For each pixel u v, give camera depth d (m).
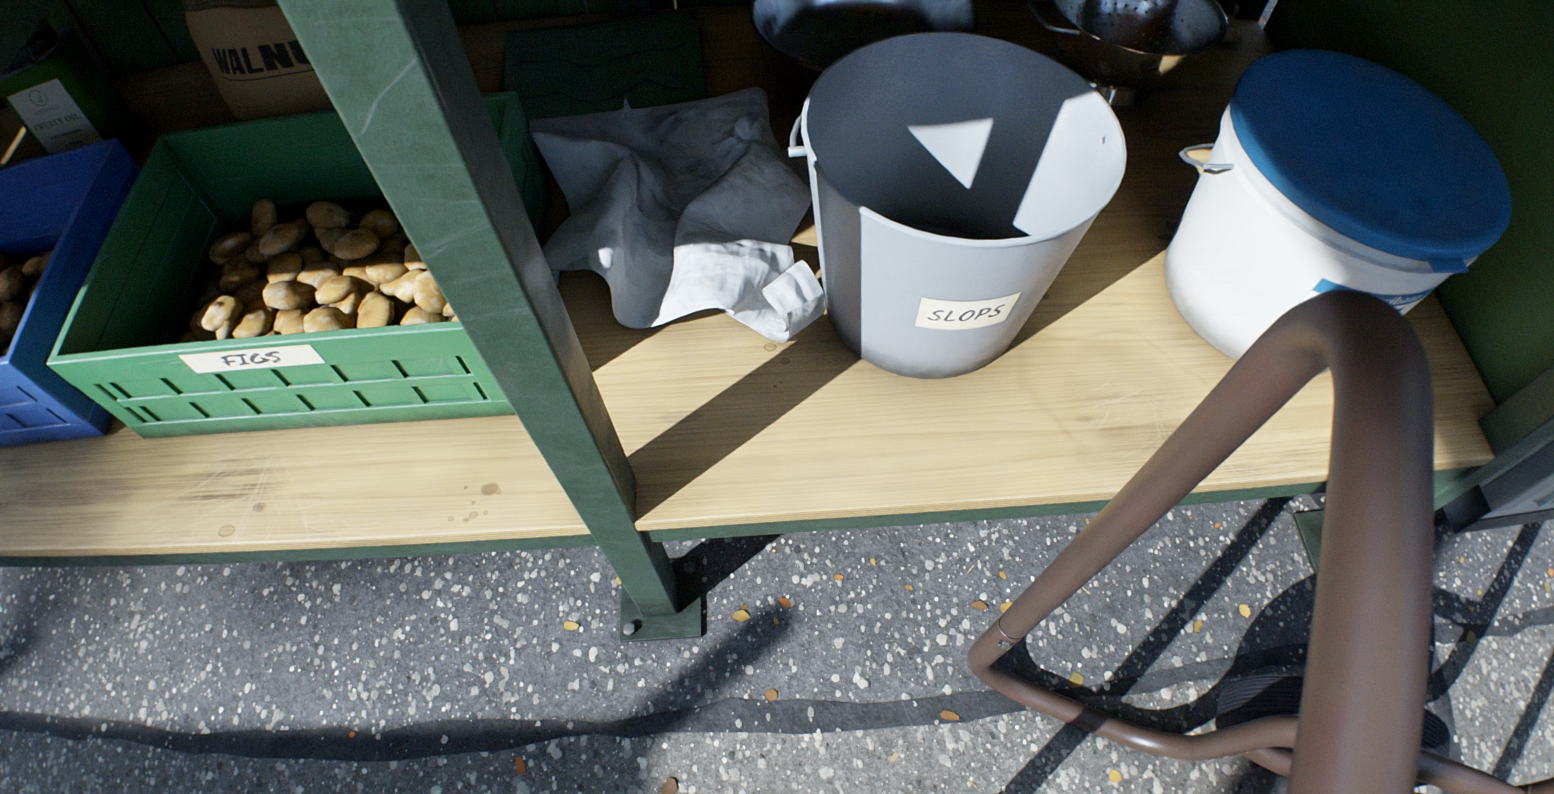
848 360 0.678
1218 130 0.838
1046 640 0.826
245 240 0.688
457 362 0.574
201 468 0.625
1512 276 0.629
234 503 0.608
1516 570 0.852
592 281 0.725
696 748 0.772
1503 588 0.841
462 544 0.628
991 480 0.618
